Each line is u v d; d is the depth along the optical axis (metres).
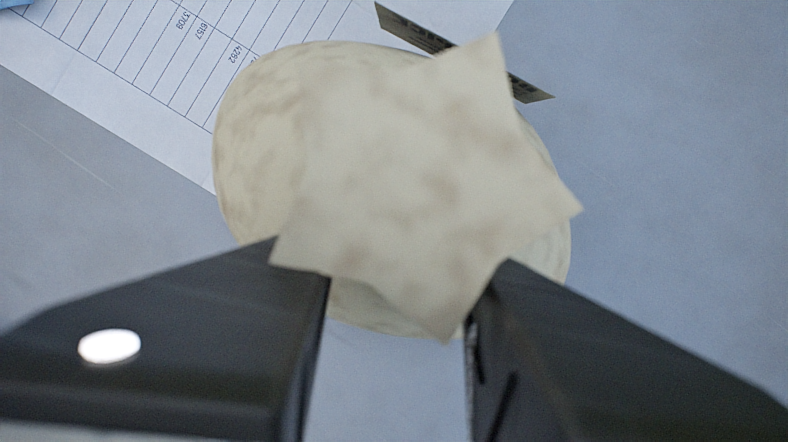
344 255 0.071
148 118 0.222
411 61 0.134
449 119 0.071
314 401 0.233
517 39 0.227
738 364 0.241
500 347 0.065
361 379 0.233
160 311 0.053
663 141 0.233
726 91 0.232
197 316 0.053
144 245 0.225
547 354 0.055
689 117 0.232
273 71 0.129
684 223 0.235
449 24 0.225
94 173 0.222
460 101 0.071
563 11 0.227
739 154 0.235
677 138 0.233
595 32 0.228
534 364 0.054
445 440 0.237
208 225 0.226
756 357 0.241
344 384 0.233
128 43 0.219
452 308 0.072
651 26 0.229
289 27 0.222
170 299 0.056
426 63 0.070
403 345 0.233
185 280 0.061
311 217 0.071
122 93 0.220
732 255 0.237
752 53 0.232
